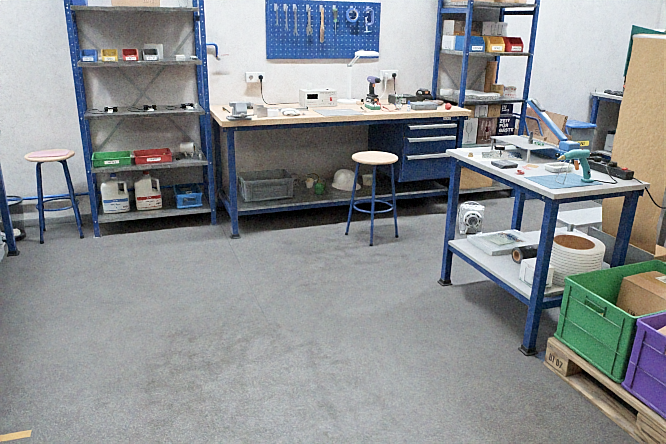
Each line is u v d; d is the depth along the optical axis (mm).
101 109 3992
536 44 5260
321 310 3055
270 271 3518
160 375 2466
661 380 2020
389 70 4766
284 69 4491
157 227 4222
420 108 4298
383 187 4653
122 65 3688
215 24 4191
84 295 3163
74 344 2684
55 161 4109
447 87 5074
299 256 3750
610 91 5596
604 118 5868
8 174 4023
